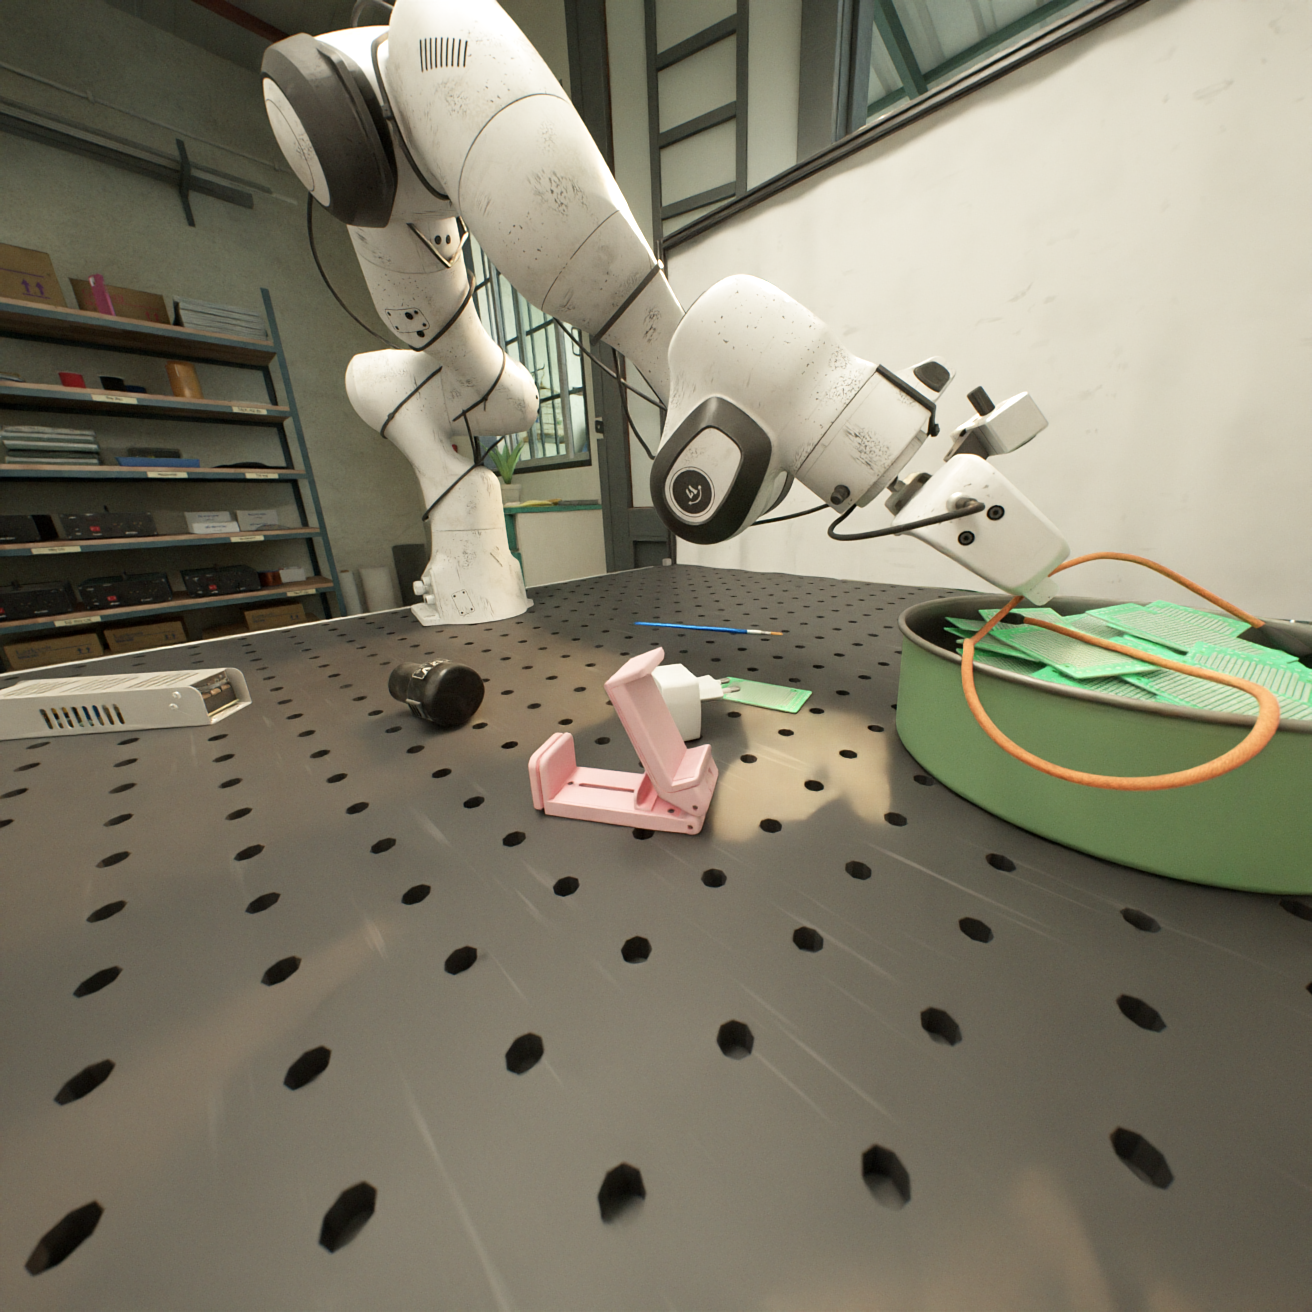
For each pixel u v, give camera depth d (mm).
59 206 1998
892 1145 132
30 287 1774
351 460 2891
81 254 2058
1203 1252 112
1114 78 613
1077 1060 150
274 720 413
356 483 2931
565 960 188
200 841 263
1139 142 613
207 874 239
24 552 1824
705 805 248
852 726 371
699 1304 107
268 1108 145
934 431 317
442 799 294
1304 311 557
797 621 687
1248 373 594
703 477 344
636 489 1495
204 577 2213
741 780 305
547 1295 109
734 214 979
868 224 838
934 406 306
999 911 204
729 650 565
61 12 1921
